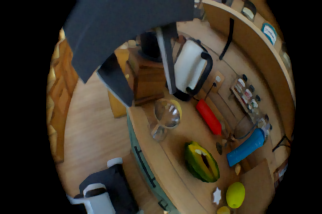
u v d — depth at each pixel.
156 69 0.162
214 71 0.375
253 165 0.185
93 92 0.804
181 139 0.194
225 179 0.156
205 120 0.308
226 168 0.192
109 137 0.682
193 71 0.262
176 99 0.308
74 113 0.372
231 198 0.078
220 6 0.113
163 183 0.105
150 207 0.443
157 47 0.143
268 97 0.120
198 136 0.235
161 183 0.107
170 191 0.099
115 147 0.668
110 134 0.712
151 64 0.144
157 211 0.436
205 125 0.302
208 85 0.417
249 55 0.172
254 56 0.136
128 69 0.162
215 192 0.111
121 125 0.885
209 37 0.335
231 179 0.162
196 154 0.132
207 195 0.109
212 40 0.327
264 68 0.100
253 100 0.192
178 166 0.141
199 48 0.216
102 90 0.963
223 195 0.112
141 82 0.160
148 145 0.141
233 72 0.285
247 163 0.221
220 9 0.124
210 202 0.096
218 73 0.352
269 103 0.116
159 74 0.191
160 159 0.135
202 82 0.222
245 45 0.157
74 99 0.427
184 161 0.155
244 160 0.244
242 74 0.244
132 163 0.685
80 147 0.304
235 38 0.194
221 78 0.344
